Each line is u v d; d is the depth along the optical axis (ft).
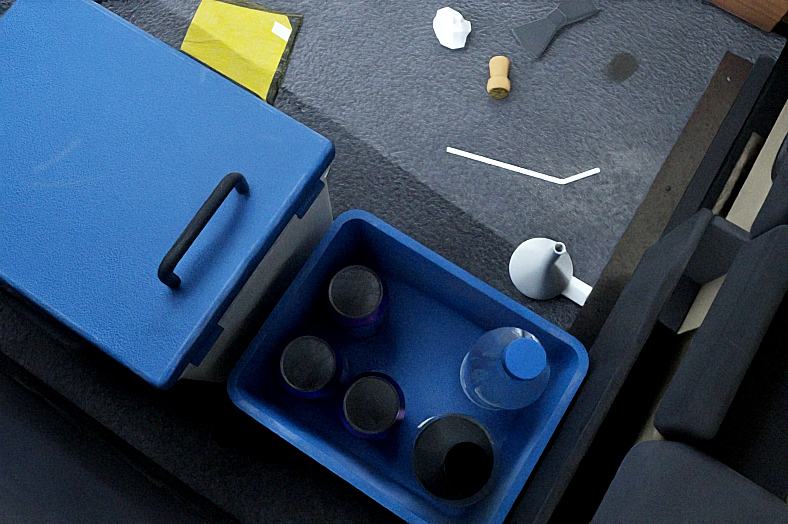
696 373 1.091
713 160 2.657
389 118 2.719
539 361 1.637
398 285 2.528
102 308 1.761
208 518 2.099
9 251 1.803
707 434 1.031
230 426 2.411
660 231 2.584
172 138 1.885
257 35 2.790
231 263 1.791
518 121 2.713
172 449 2.391
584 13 2.797
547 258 2.336
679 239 1.965
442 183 2.646
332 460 1.970
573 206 2.618
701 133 2.689
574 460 1.737
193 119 1.900
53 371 2.464
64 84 1.932
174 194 1.842
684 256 1.876
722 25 2.824
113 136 1.888
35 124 1.899
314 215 2.174
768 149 2.488
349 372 2.390
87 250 1.802
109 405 2.431
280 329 2.161
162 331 1.745
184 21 2.841
